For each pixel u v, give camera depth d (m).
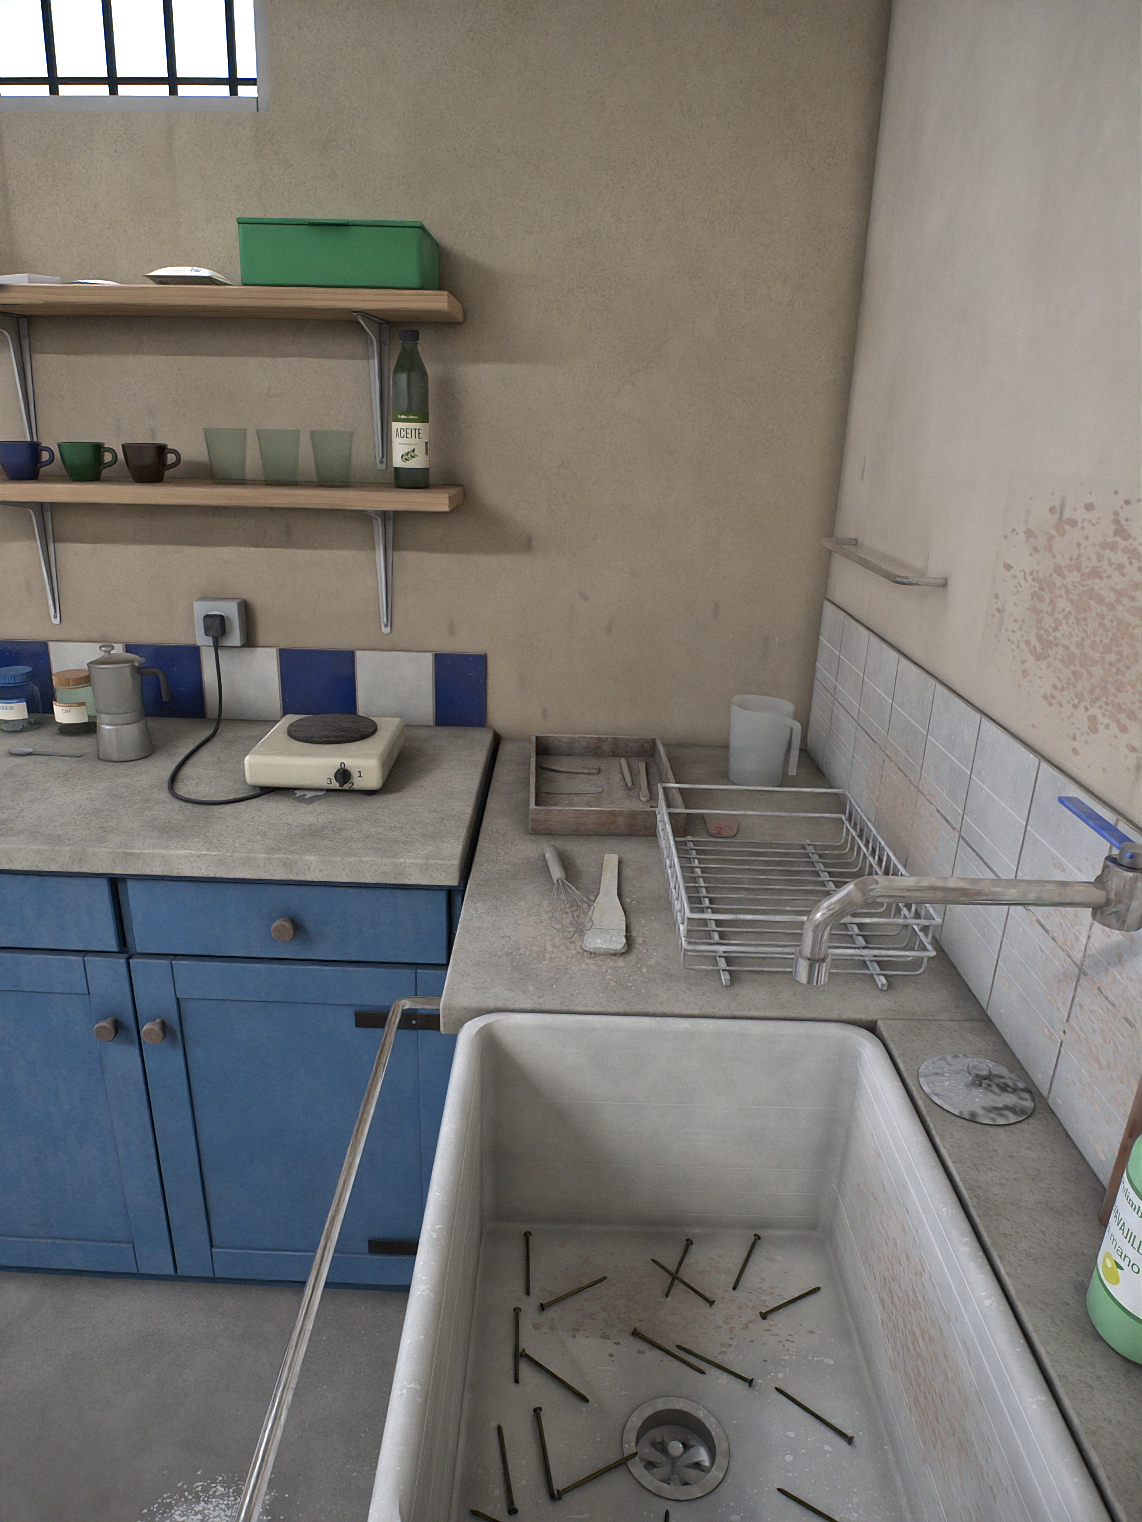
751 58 1.519
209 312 1.564
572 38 1.512
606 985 1.092
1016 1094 0.922
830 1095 1.050
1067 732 0.921
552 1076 1.044
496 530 1.779
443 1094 1.506
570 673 1.870
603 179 1.582
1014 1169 0.833
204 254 1.624
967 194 1.187
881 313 1.523
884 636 1.472
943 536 1.247
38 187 1.589
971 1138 0.870
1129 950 0.792
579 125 1.555
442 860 1.339
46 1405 1.483
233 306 1.464
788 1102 1.053
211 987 1.444
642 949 1.169
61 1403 1.488
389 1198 1.587
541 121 1.553
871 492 1.555
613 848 1.440
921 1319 0.813
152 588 1.821
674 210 1.596
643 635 1.844
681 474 1.742
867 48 1.512
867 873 1.332
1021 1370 0.651
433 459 1.737
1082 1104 0.854
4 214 1.603
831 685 1.731
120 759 1.657
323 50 1.520
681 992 1.083
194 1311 1.660
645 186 1.585
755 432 1.716
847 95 1.535
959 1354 0.737
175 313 1.590
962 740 1.149
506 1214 1.111
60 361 1.684
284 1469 1.409
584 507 1.764
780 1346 0.974
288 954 1.427
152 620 1.842
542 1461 0.856
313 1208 1.596
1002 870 1.032
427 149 1.568
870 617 1.543
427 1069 1.490
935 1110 0.905
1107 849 0.831
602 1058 1.036
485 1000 1.057
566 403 1.703
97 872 1.348
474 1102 0.942
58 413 1.714
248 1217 1.605
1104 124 0.870
